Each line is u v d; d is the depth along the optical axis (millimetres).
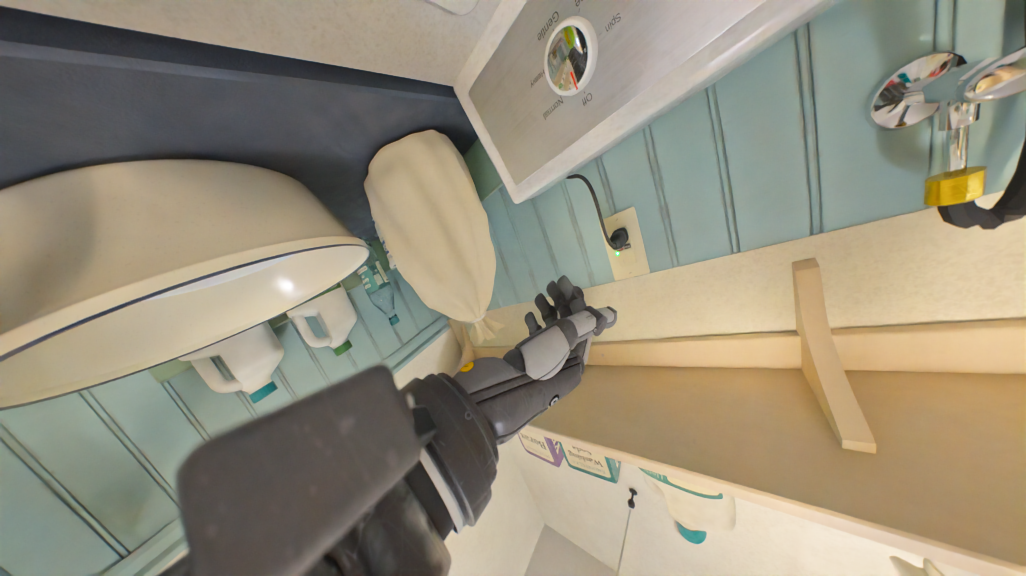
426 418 79
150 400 429
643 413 383
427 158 346
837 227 251
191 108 170
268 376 487
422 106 319
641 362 471
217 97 174
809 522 391
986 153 181
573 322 139
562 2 211
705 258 347
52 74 119
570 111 265
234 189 211
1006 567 140
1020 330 192
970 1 164
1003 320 202
